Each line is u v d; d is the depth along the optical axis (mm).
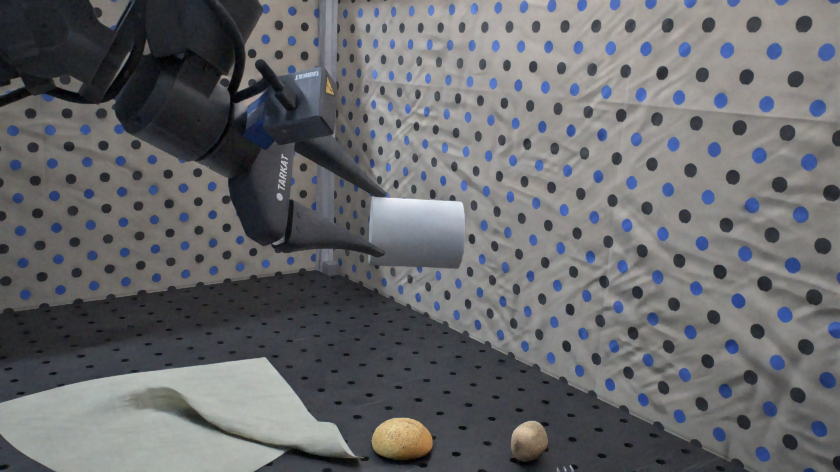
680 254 1007
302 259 1741
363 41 1563
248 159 538
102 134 1431
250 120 528
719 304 968
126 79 488
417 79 1429
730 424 972
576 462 959
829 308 857
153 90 481
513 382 1192
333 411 1067
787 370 904
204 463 916
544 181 1192
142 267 1528
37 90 476
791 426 907
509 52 1226
